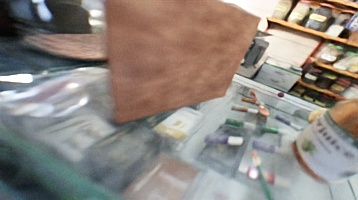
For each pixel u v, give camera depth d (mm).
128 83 149
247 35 220
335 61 1400
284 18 1385
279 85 1470
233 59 238
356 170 153
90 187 118
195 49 173
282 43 1604
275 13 1228
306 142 195
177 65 172
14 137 135
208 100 279
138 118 192
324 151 168
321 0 1142
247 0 1528
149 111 196
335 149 158
